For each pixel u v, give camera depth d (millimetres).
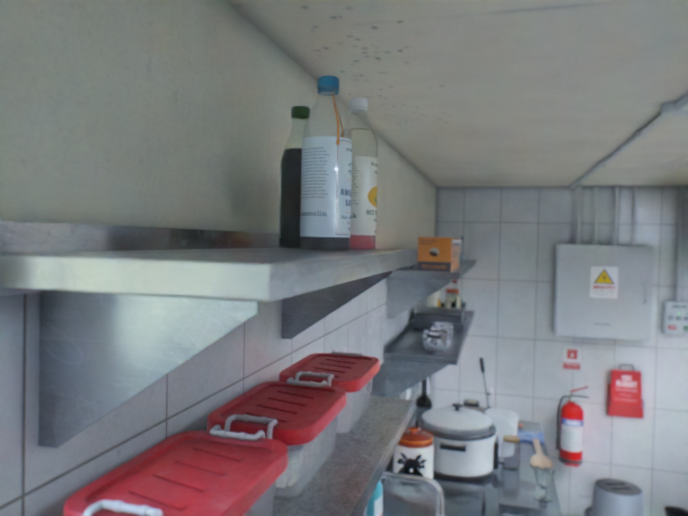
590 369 3795
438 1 923
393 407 1151
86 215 635
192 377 863
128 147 703
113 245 660
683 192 3598
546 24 1010
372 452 905
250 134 1043
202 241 857
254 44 1049
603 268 3632
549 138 2102
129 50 700
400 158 2599
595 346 3784
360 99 1027
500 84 1399
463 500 2068
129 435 718
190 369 857
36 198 566
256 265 432
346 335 1743
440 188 4044
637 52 1146
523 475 2463
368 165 1013
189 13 831
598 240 3768
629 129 1907
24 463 558
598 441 3789
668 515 3515
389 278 2371
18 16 539
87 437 644
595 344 3784
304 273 503
